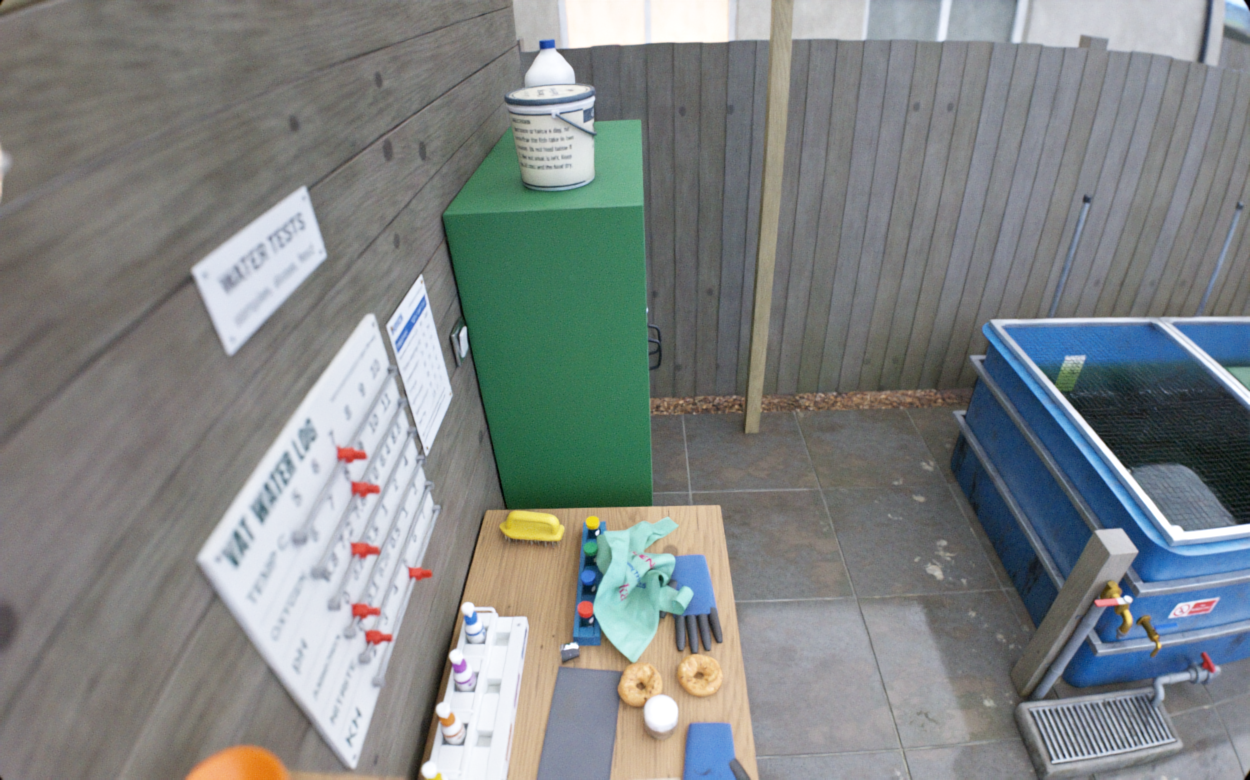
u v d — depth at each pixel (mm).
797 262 2976
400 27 1132
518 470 1783
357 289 965
